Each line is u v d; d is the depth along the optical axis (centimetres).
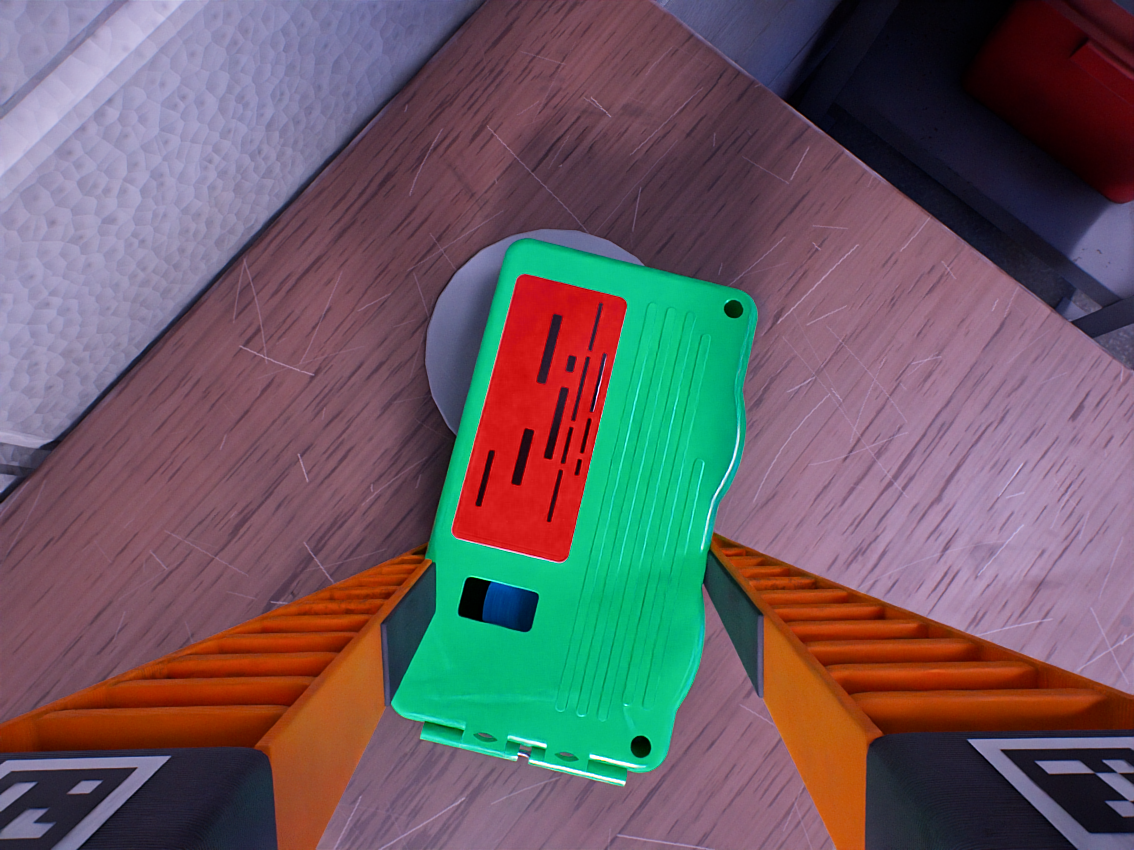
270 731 8.6
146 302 20.1
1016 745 7.8
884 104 91.5
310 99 20.0
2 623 19.7
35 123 14.4
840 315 22.0
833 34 96.2
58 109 14.5
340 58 19.9
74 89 14.6
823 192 22.5
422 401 21.0
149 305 20.3
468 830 19.5
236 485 20.5
